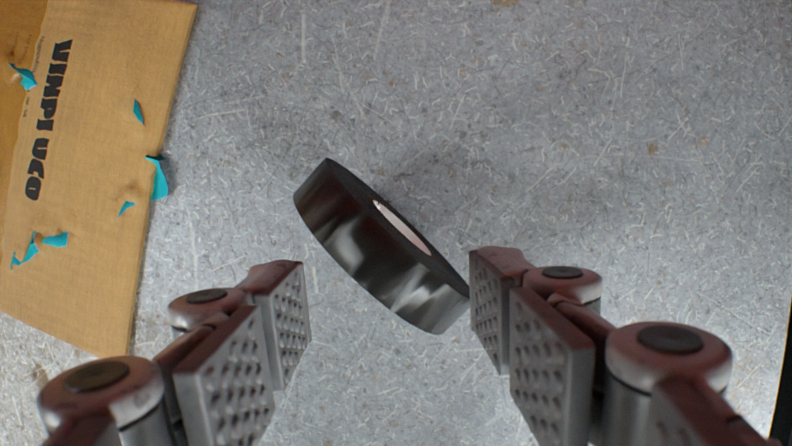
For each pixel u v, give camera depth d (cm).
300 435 23.1
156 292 22.9
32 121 22.2
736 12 19.6
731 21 19.7
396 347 22.3
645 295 21.2
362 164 21.7
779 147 20.0
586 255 21.2
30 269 23.0
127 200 22.2
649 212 20.8
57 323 23.2
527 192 21.2
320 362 22.6
